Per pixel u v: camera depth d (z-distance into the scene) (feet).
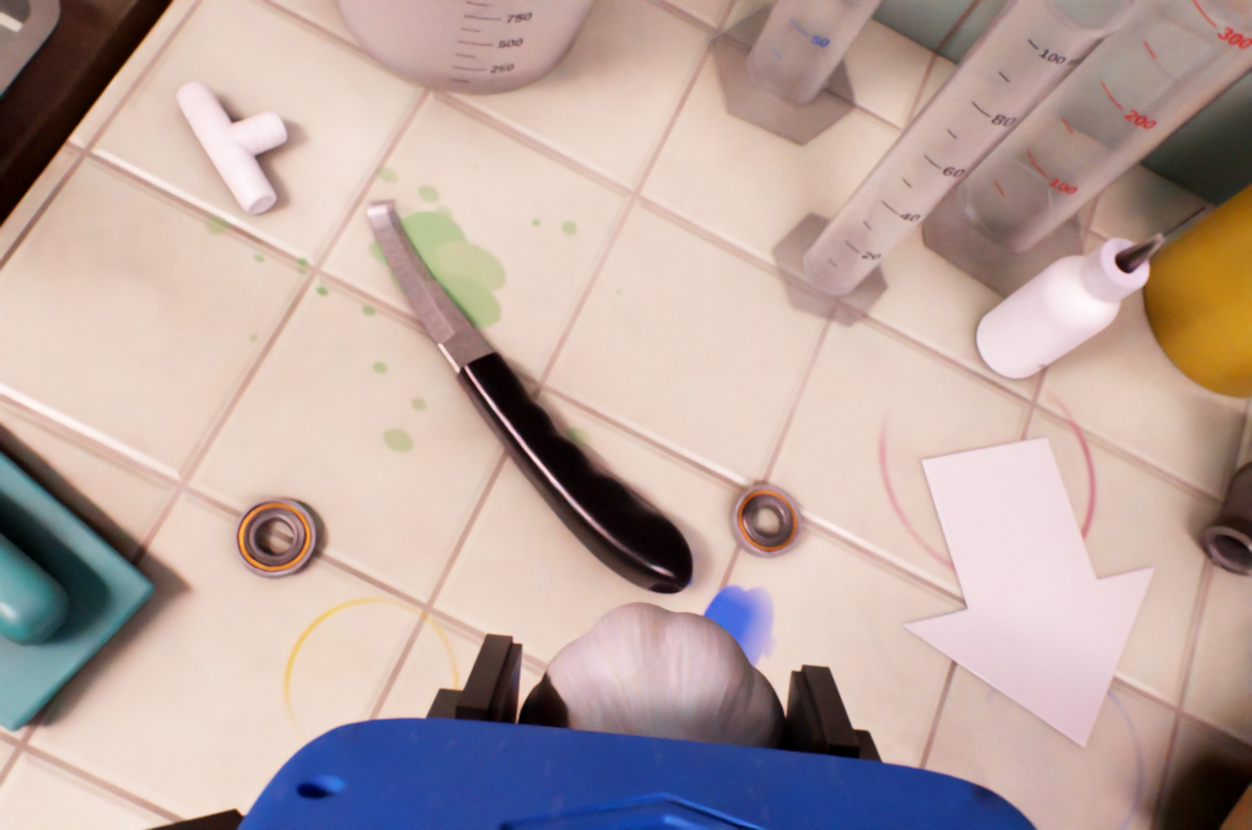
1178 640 1.871
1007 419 1.930
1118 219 2.117
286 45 1.845
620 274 1.851
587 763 0.514
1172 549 1.923
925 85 2.113
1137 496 1.940
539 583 1.666
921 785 0.526
